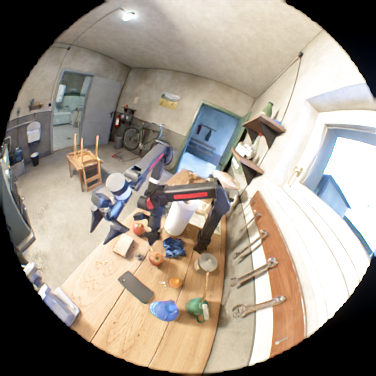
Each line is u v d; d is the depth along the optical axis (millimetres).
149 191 643
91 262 263
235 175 1338
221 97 2253
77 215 969
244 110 2241
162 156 526
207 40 816
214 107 2370
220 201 387
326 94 192
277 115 726
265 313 129
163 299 282
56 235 551
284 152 516
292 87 515
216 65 1443
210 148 5534
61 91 1660
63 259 433
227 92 2175
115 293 216
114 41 752
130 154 3152
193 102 2435
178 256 504
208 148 5674
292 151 500
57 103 1840
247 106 2188
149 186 639
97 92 1795
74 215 935
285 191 547
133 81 2467
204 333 162
